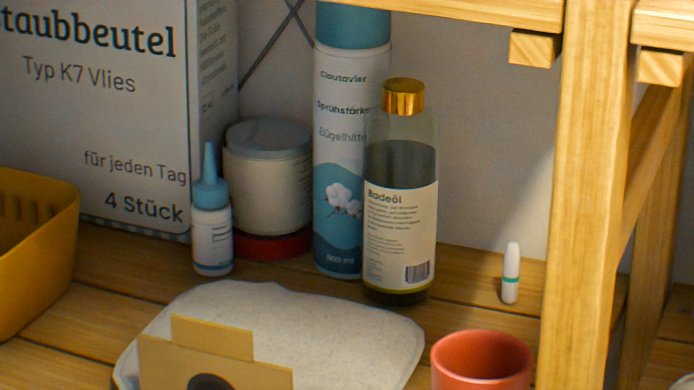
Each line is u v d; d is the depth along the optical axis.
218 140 1.015
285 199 0.978
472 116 1.024
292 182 0.978
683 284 0.989
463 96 1.022
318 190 0.961
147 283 0.944
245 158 0.966
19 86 1.009
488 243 1.051
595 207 0.604
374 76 0.930
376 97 0.936
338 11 0.912
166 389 0.754
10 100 1.016
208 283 0.913
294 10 1.027
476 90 1.017
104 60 0.981
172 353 0.745
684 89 0.906
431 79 1.025
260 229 0.981
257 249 0.987
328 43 0.922
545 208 1.028
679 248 1.005
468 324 0.921
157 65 0.970
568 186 0.605
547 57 0.595
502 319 0.930
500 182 1.033
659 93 0.847
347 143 0.938
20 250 0.832
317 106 0.943
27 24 0.991
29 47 0.996
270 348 0.820
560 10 0.586
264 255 0.988
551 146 1.012
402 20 1.019
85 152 1.009
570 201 0.607
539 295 0.966
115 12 0.967
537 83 1.001
